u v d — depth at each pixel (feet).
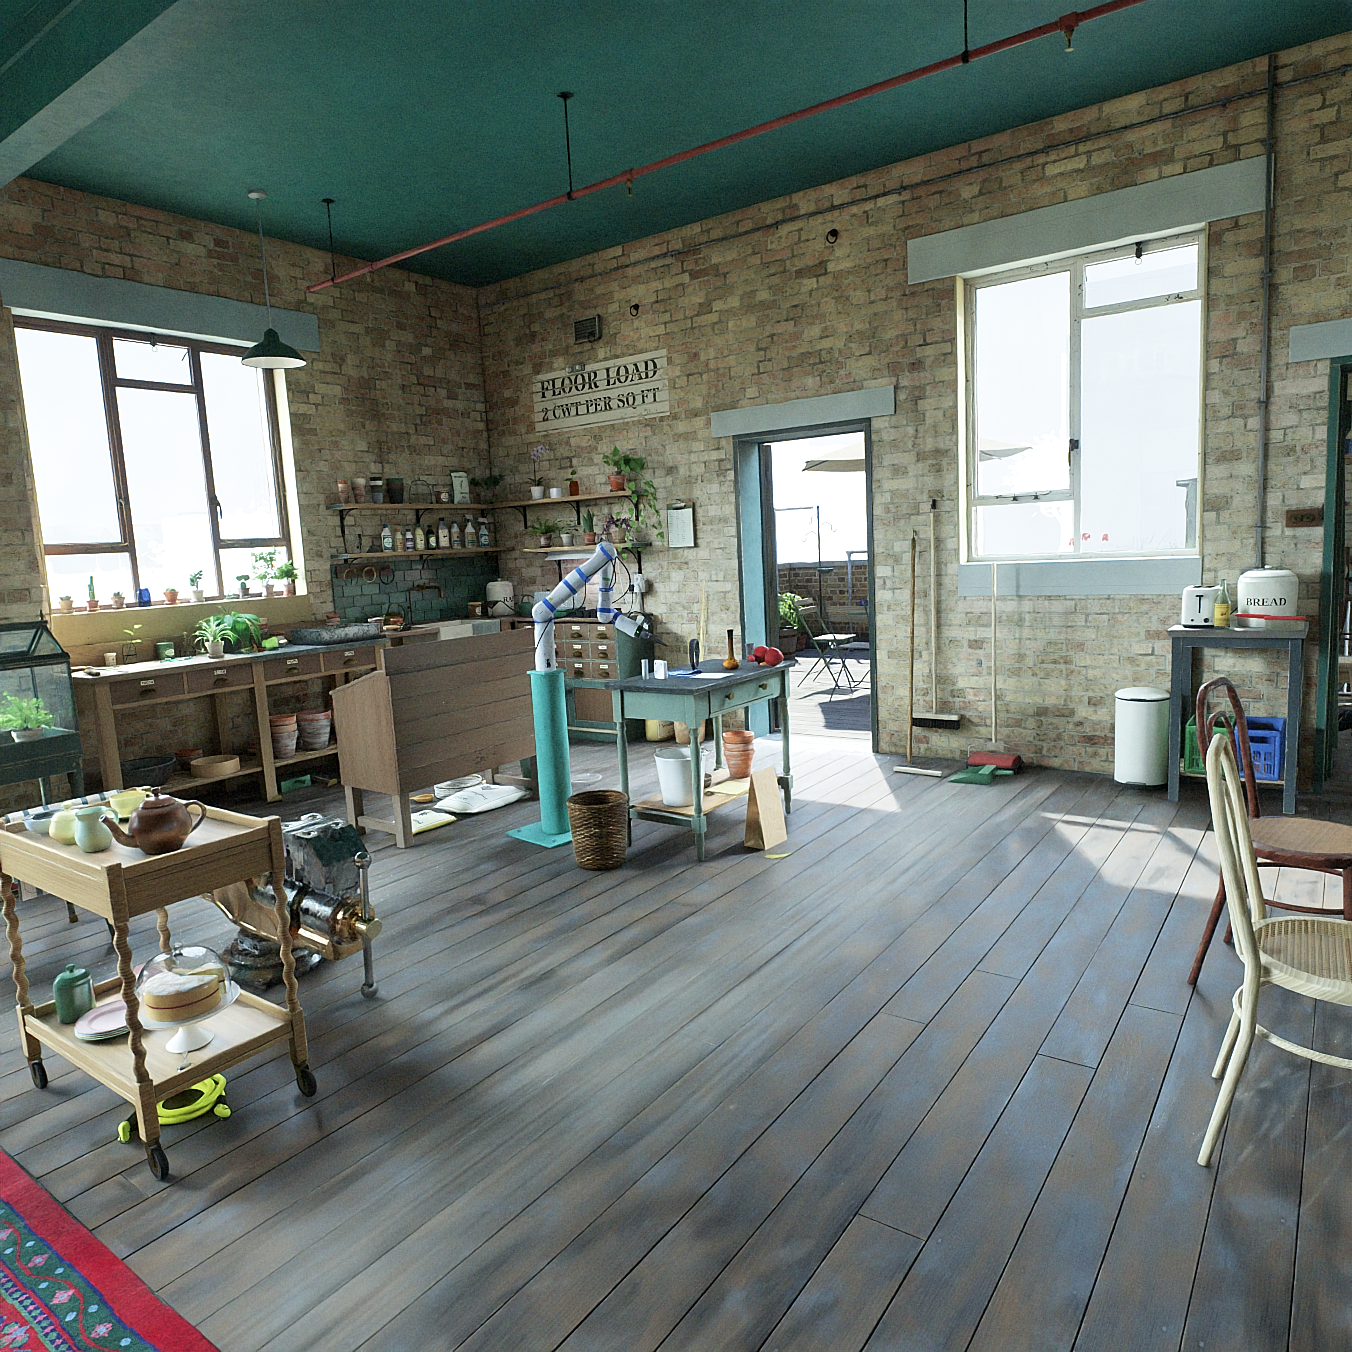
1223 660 15.637
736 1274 5.826
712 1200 6.501
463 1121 7.570
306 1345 5.447
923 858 13.131
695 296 20.659
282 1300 5.794
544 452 23.592
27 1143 7.543
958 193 17.086
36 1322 5.662
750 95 14.694
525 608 24.097
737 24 12.635
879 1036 8.525
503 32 12.522
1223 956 9.693
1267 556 15.059
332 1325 5.584
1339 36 13.577
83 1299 5.833
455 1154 7.152
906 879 12.370
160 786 17.000
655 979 9.895
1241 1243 5.831
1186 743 14.961
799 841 14.163
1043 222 16.259
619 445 22.480
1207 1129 6.953
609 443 22.651
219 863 7.367
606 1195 6.611
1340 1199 6.150
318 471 21.003
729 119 15.499
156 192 17.141
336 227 19.507
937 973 9.683
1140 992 9.049
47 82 11.864
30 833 8.164
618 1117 7.519
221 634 18.392
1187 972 9.392
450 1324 5.553
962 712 18.433
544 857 14.053
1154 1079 7.623
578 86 14.115
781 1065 8.141
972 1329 5.319
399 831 14.836
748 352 20.092
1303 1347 5.062
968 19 12.787
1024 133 16.278
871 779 17.529
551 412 23.595
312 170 16.597
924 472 18.194
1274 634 13.928
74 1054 7.626
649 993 9.590
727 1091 7.798
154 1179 7.020
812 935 10.784
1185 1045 8.090
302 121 14.726
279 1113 7.804
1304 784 15.197
